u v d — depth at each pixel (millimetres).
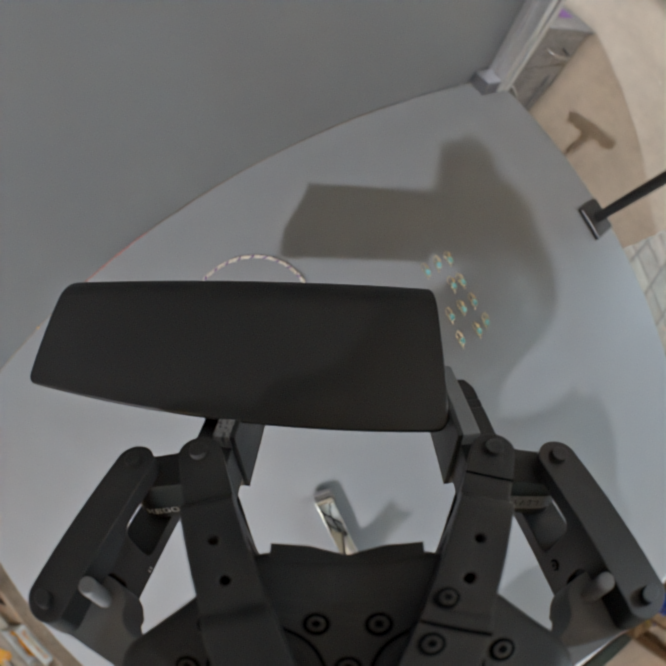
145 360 100
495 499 59
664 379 418
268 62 258
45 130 163
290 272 406
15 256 246
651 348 422
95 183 264
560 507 60
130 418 378
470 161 436
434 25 287
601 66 510
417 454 389
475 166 436
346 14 232
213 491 67
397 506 381
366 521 378
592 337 416
